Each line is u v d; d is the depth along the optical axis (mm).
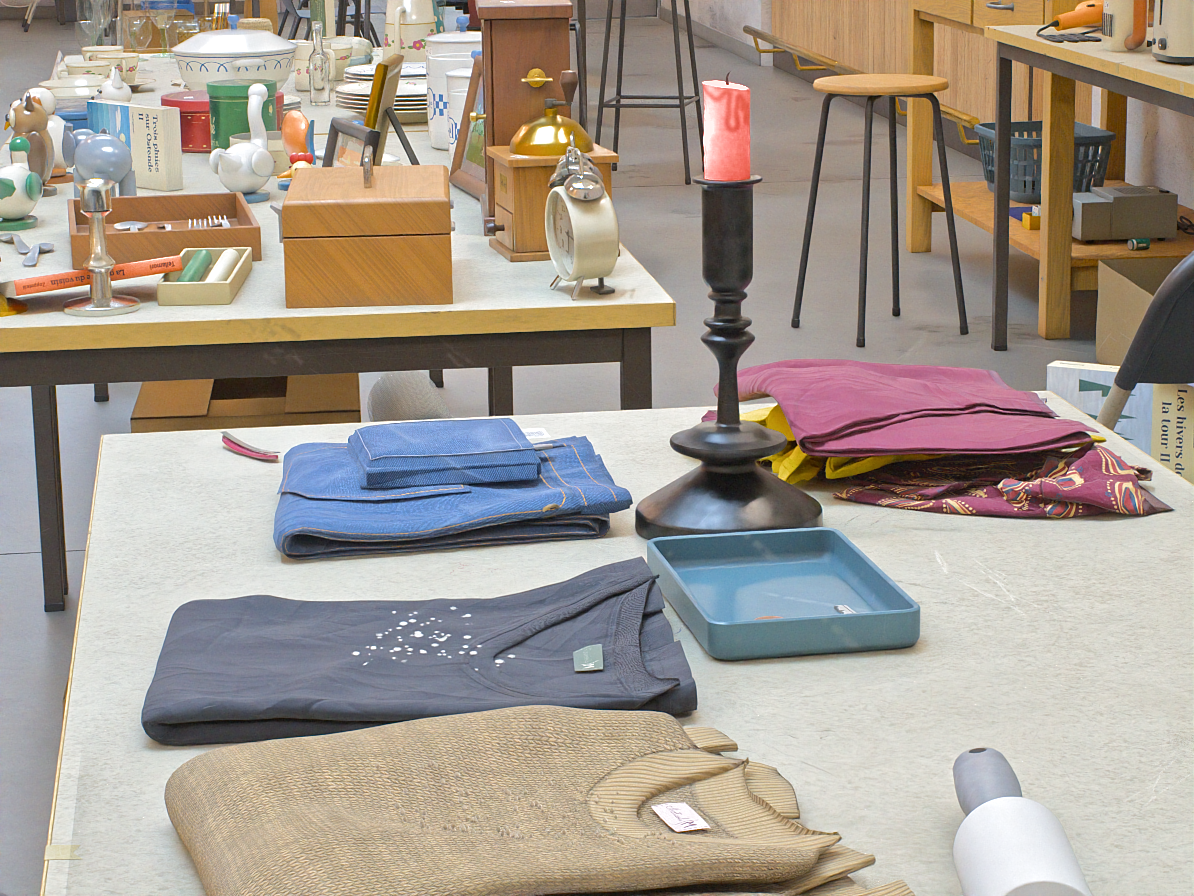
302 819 1213
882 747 1457
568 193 2780
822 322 6697
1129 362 2955
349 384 4877
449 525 1856
